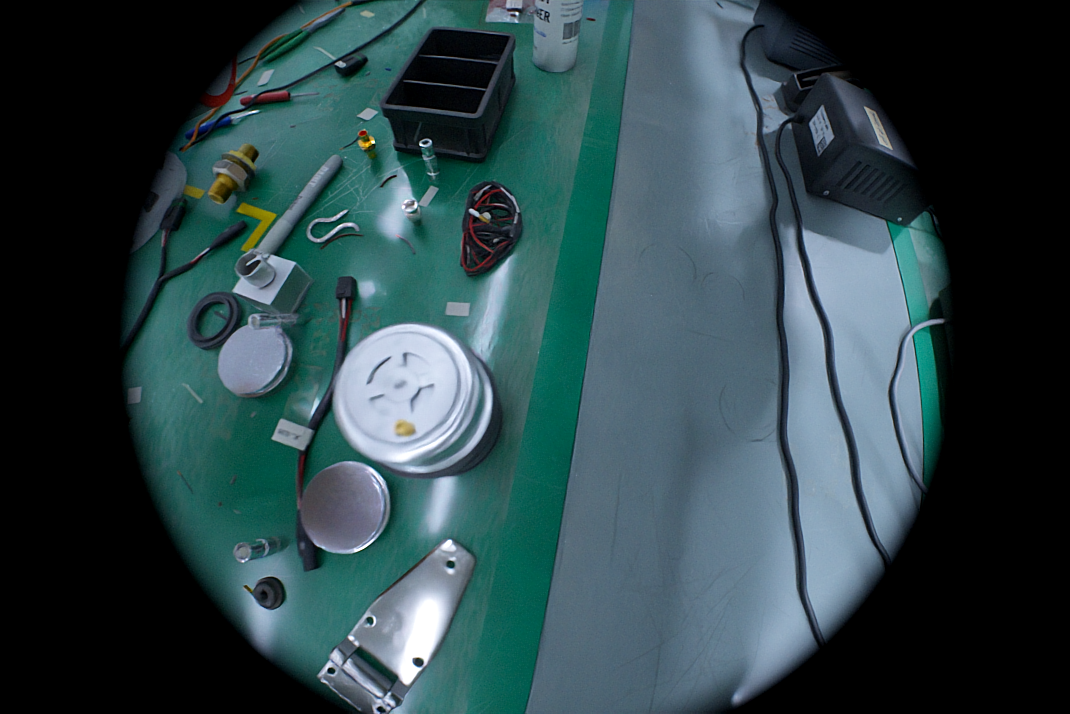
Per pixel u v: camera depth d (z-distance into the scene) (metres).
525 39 0.472
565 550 0.260
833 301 0.347
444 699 0.218
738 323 0.332
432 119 0.331
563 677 0.229
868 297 0.352
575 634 0.240
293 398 0.287
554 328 0.320
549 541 0.261
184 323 0.304
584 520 0.268
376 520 0.239
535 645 0.235
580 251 0.349
